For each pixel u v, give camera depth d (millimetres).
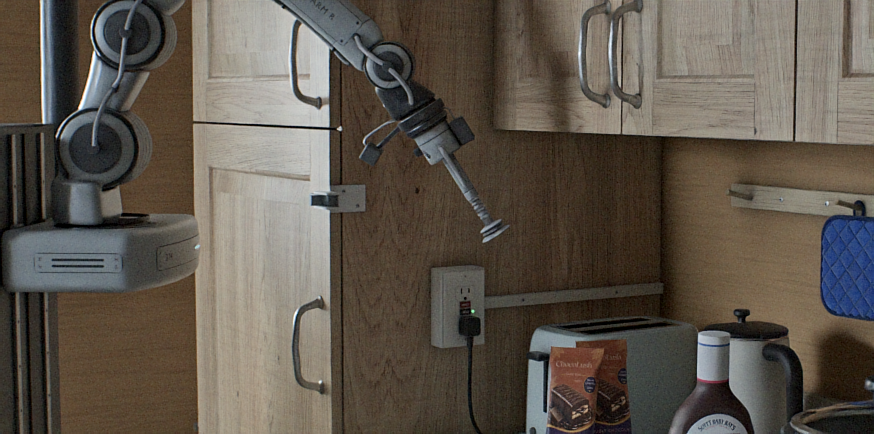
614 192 2383
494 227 1990
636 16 1916
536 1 2118
